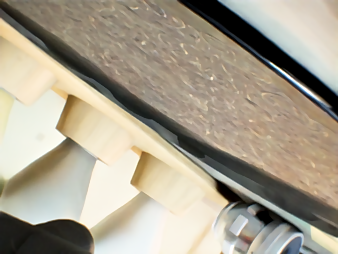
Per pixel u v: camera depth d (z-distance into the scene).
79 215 0.638
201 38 0.288
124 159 0.826
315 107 0.278
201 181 0.628
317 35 0.221
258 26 0.245
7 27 0.523
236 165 0.492
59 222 0.212
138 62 0.395
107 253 0.661
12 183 0.626
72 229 0.210
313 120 0.294
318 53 0.234
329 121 0.283
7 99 0.595
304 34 0.227
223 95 0.348
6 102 0.595
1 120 0.592
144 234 0.670
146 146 0.644
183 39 0.304
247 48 0.246
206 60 0.312
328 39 0.219
